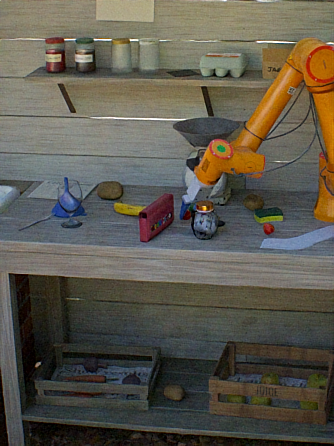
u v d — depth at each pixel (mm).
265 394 3540
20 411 3595
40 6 3813
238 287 4005
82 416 3599
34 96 3910
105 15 3780
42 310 4152
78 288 4104
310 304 3982
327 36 3695
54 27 3827
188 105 3835
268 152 3841
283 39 3720
